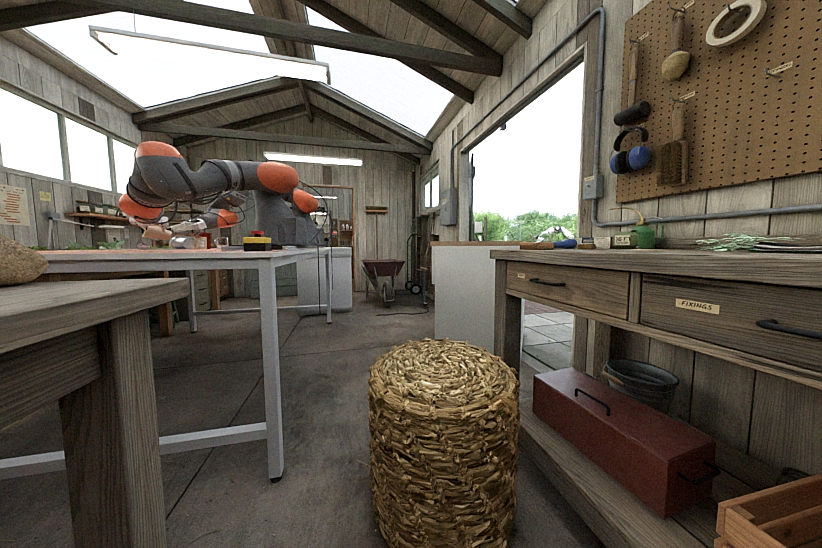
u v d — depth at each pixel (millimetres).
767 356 357
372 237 4513
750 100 751
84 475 333
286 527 745
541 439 828
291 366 1741
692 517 590
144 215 1102
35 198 1926
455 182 2895
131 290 326
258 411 1269
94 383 329
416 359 832
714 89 824
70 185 2169
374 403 710
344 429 1142
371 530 736
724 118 804
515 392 691
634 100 1023
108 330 329
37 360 263
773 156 713
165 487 871
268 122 3934
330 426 1161
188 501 823
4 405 237
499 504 644
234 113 3437
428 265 3560
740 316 381
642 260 489
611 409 751
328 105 3692
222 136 3087
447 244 1863
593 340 1284
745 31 733
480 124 2323
